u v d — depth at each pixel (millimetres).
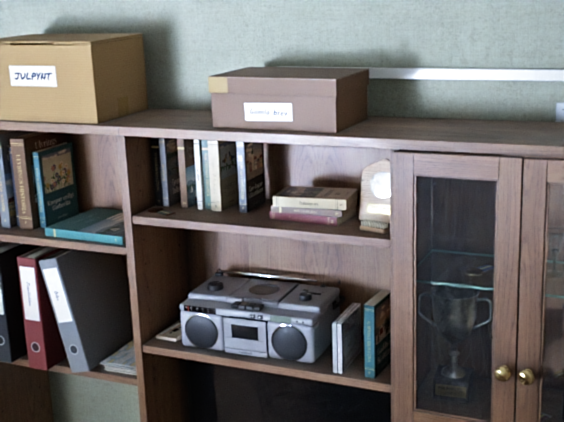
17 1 2608
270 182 2387
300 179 2349
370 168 2142
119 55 2334
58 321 2439
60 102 2296
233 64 2373
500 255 1888
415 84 2185
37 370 2850
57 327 2512
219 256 2512
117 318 2574
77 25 2544
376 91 2230
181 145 2298
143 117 2343
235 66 2372
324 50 2259
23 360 2565
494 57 2093
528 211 1841
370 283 2340
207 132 2121
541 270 1861
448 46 2130
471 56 2114
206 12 2368
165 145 2319
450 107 2164
